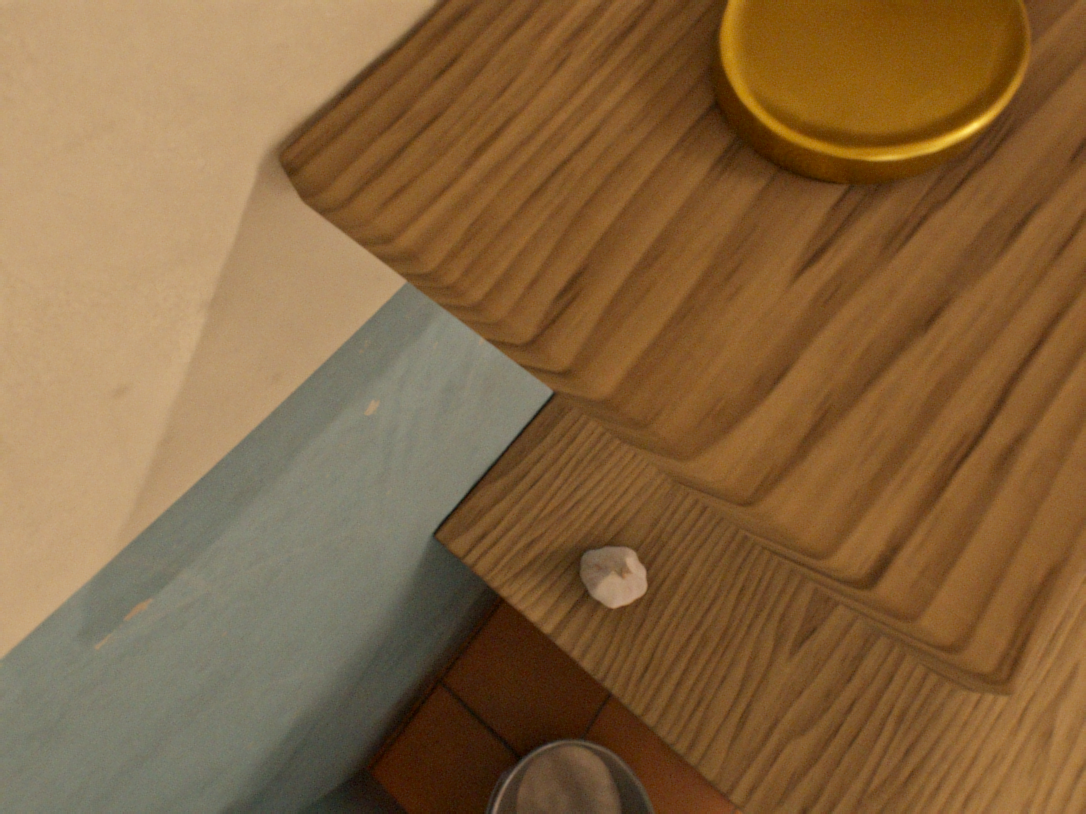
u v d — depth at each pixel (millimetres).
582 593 625
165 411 241
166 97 174
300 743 748
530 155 204
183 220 199
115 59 161
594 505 653
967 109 193
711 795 1354
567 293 188
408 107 210
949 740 590
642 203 199
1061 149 203
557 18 222
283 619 465
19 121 154
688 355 182
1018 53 199
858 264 191
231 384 260
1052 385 179
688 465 173
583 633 613
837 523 167
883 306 187
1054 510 168
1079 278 189
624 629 615
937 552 164
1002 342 183
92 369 207
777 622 618
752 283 190
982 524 167
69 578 260
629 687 599
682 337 184
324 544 438
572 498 655
